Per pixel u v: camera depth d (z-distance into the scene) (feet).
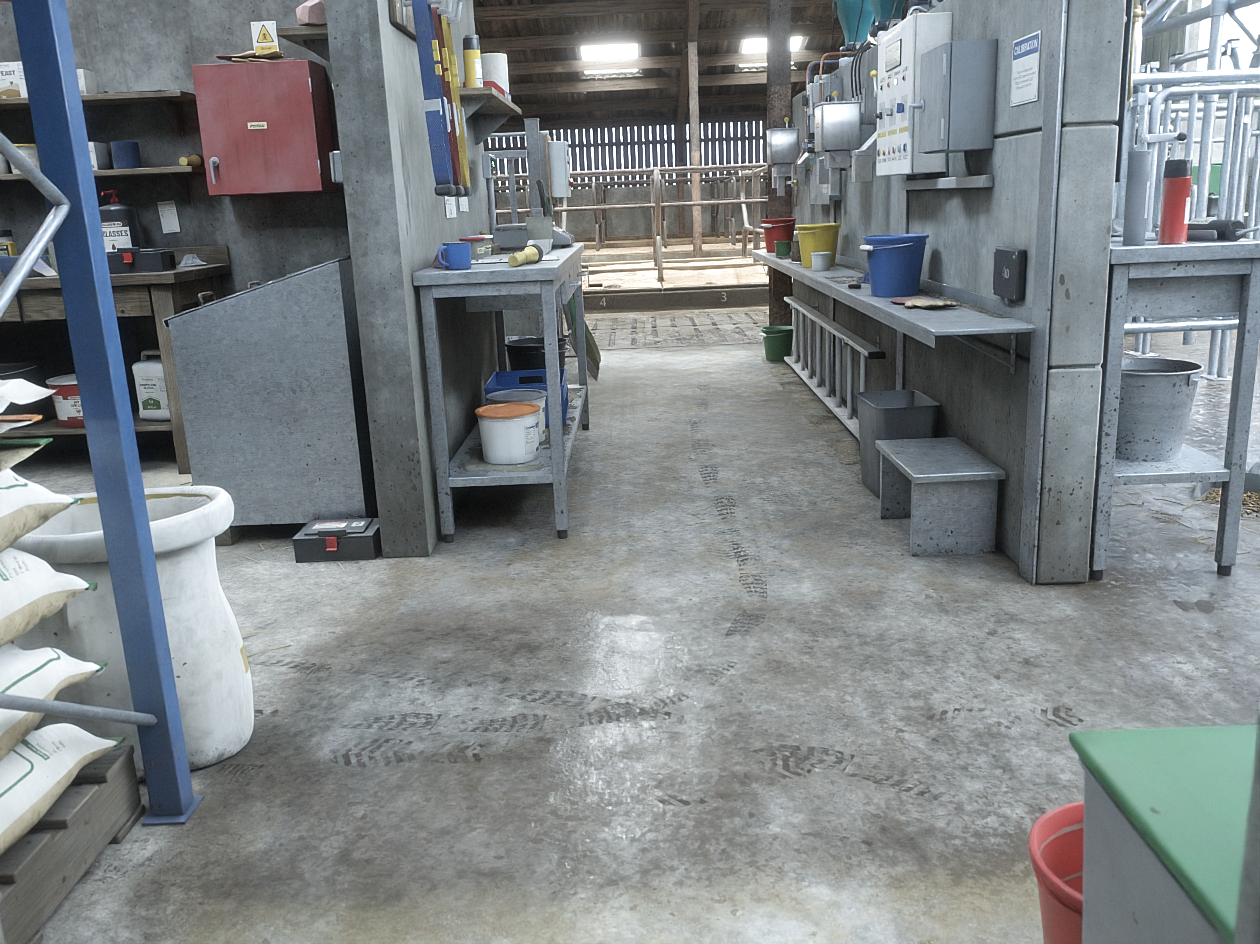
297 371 11.078
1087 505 9.215
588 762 6.784
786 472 13.581
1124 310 8.864
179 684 6.640
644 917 5.300
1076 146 8.476
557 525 11.252
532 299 12.458
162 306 14.277
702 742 6.970
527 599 9.618
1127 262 8.720
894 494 11.415
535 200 23.796
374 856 5.896
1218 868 2.841
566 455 11.925
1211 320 12.674
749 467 13.909
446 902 5.480
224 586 10.299
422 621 9.213
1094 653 8.026
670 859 5.755
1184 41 39.675
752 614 9.052
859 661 8.063
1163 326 12.667
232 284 16.091
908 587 9.508
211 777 6.802
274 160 14.878
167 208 15.809
